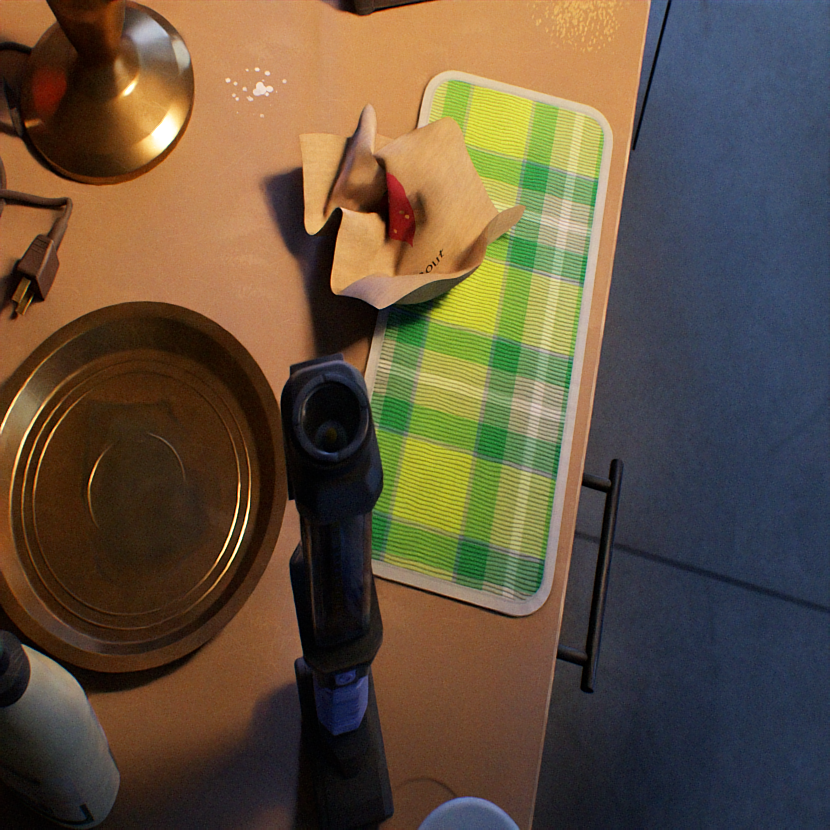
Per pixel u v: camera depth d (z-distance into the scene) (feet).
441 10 3.576
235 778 2.762
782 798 5.610
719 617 5.909
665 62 7.103
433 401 3.110
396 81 3.476
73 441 3.031
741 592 5.958
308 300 3.210
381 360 3.145
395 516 2.994
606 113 3.469
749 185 6.820
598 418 6.262
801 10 7.289
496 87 3.472
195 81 3.446
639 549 6.015
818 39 7.216
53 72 3.340
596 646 3.460
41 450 3.019
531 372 3.152
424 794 2.767
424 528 2.986
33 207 3.275
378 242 3.227
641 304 6.514
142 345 3.128
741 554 6.030
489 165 3.376
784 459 6.225
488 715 2.838
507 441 3.079
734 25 7.225
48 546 2.931
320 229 3.172
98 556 2.928
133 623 2.873
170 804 2.735
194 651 2.862
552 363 3.164
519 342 3.182
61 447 3.024
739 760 5.664
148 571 2.920
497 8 3.588
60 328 3.149
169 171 3.334
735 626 5.896
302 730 2.807
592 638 3.467
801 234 6.717
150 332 3.117
